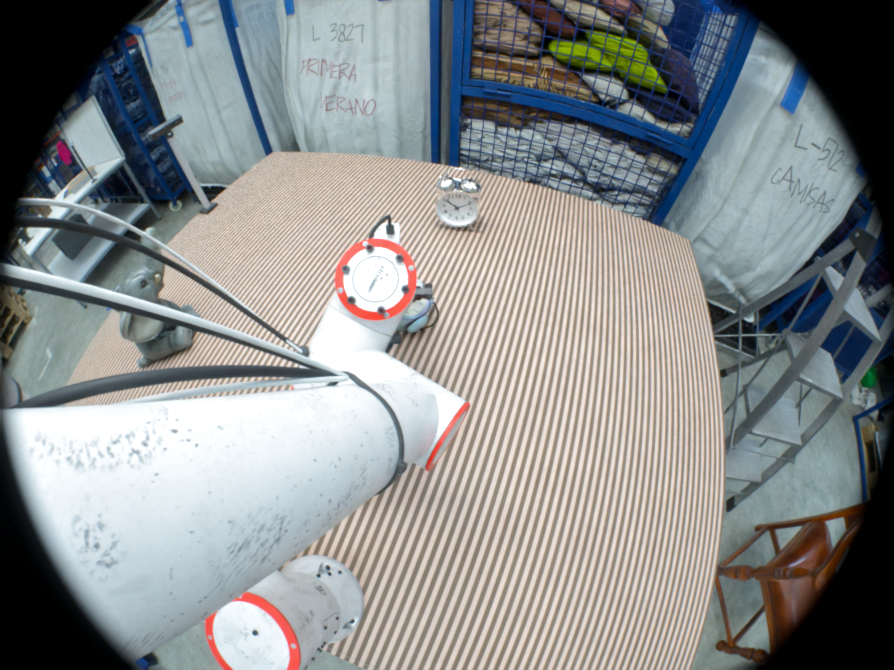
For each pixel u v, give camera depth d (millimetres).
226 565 57
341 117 1252
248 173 1004
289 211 837
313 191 893
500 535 425
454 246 746
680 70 579
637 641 310
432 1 711
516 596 373
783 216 774
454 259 722
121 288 418
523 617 354
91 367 536
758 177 747
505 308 649
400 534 423
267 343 134
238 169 1699
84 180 1281
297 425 109
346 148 1401
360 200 854
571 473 475
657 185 951
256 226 804
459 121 1016
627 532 416
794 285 614
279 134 1698
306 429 111
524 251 745
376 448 149
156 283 473
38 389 1126
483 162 1176
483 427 518
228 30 836
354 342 288
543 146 999
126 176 1846
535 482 469
